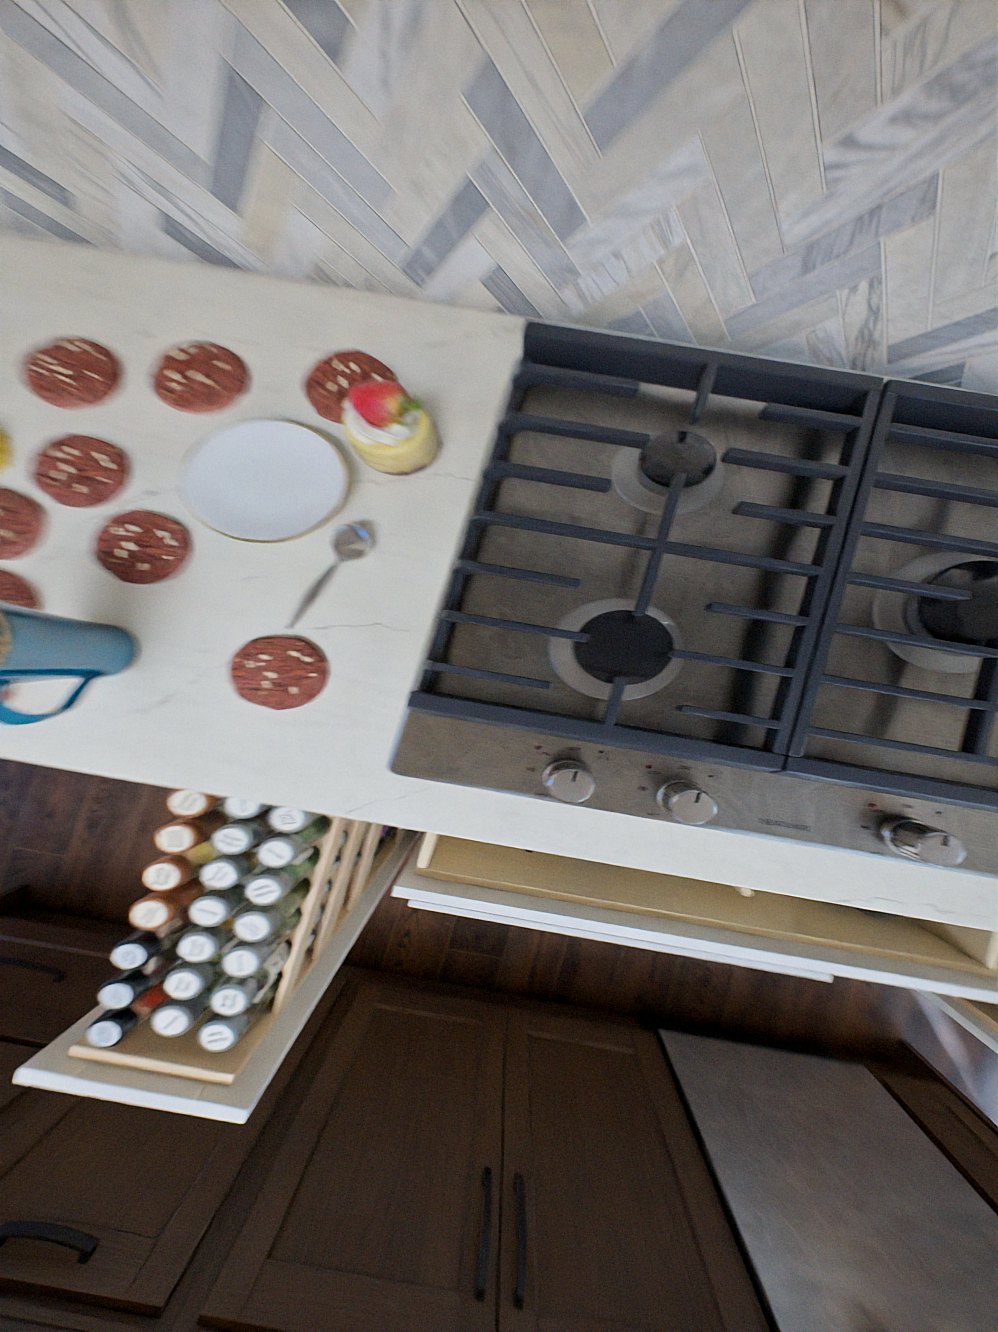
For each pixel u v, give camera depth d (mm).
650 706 343
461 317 369
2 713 257
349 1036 931
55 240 370
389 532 359
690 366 318
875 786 296
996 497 306
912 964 574
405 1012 1026
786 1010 1217
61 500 353
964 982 552
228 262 362
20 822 1249
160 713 352
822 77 202
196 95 251
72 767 350
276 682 344
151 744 351
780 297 312
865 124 216
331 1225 629
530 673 345
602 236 290
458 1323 552
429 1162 728
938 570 343
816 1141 874
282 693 342
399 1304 559
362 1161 713
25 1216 581
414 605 356
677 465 325
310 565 358
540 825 347
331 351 368
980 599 319
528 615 347
